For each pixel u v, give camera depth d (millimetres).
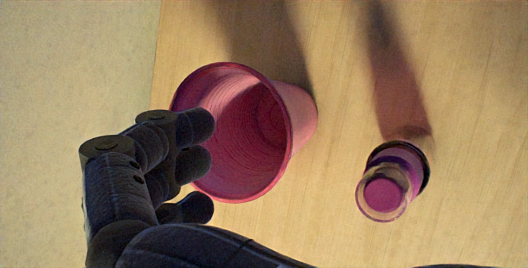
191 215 176
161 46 311
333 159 267
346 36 252
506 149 224
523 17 211
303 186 278
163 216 171
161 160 152
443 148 238
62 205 302
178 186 174
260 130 285
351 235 269
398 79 243
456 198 239
